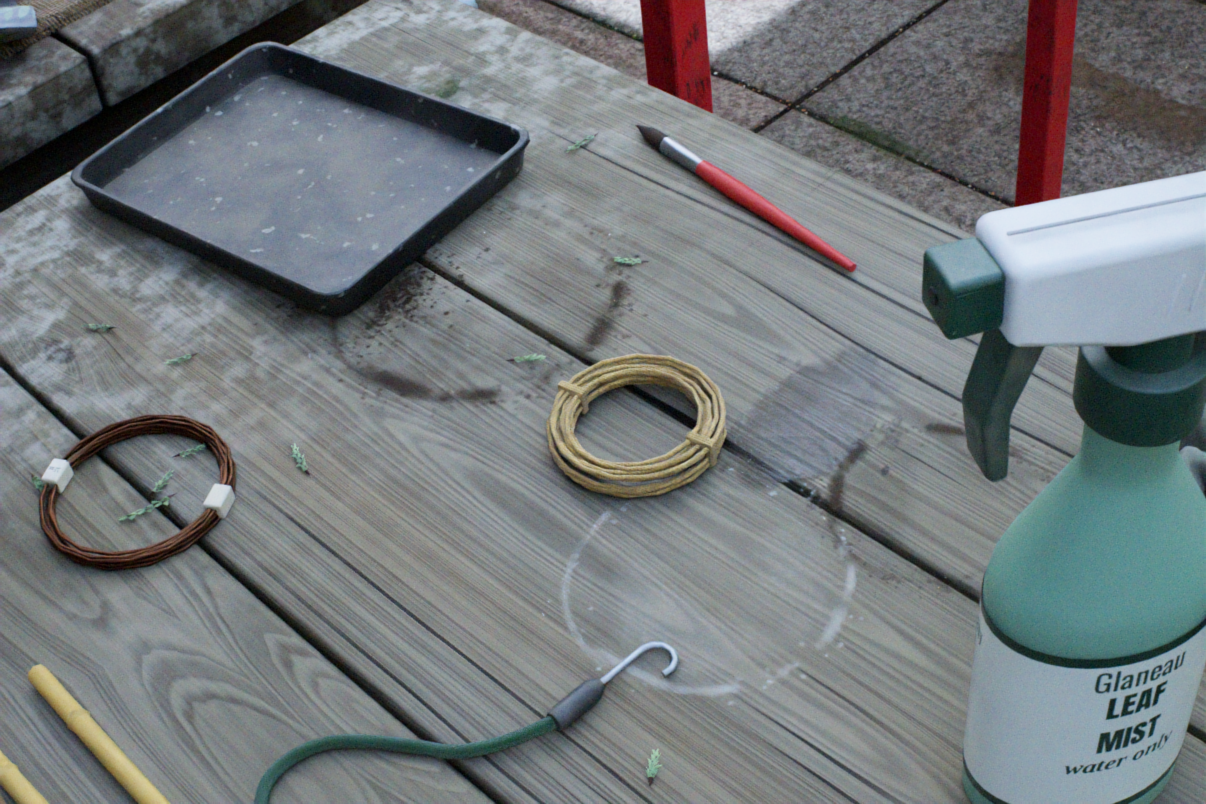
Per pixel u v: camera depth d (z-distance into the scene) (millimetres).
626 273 713
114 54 858
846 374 653
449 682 563
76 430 682
